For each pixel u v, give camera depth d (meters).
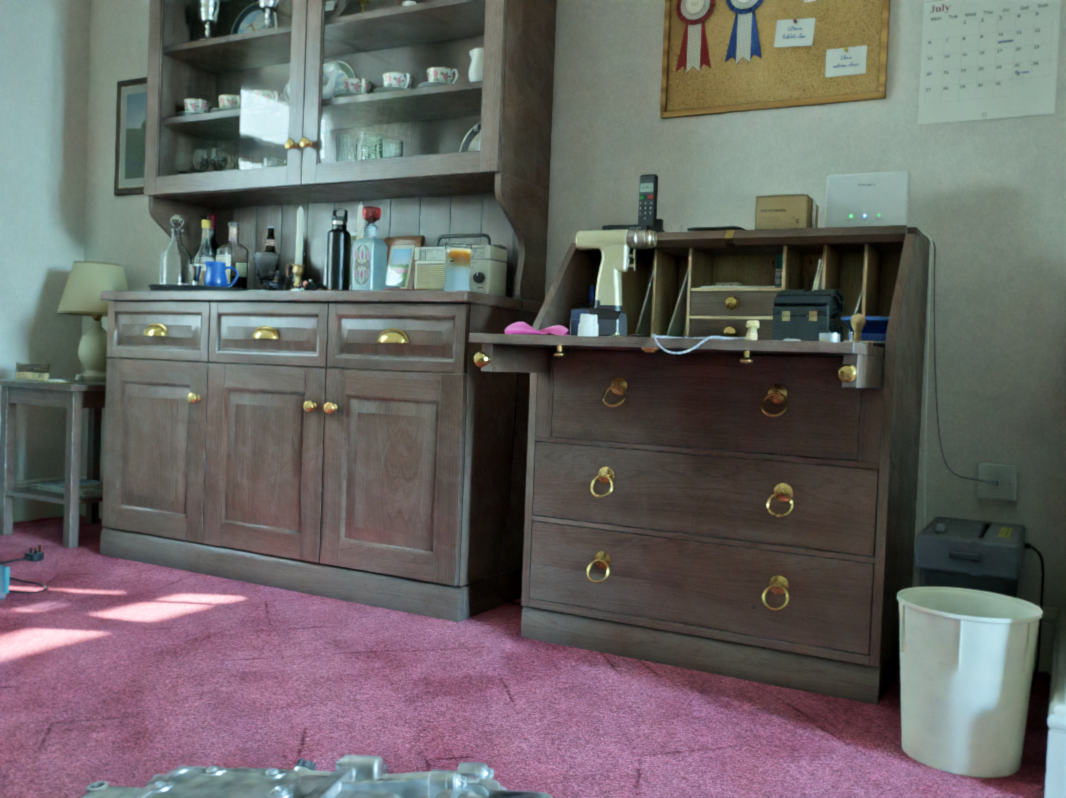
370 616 2.594
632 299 2.671
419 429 2.622
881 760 1.754
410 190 3.000
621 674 2.188
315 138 2.951
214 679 2.045
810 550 2.112
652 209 2.614
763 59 2.628
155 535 3.129
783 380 2.138
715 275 2.655
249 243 3.463
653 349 1.968
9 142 3.654
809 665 2.117
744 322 2.447
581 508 2.371
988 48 2.374
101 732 1.739
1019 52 2.342
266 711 1.874
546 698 2.010
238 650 2.251
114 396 3.192
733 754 1.754
